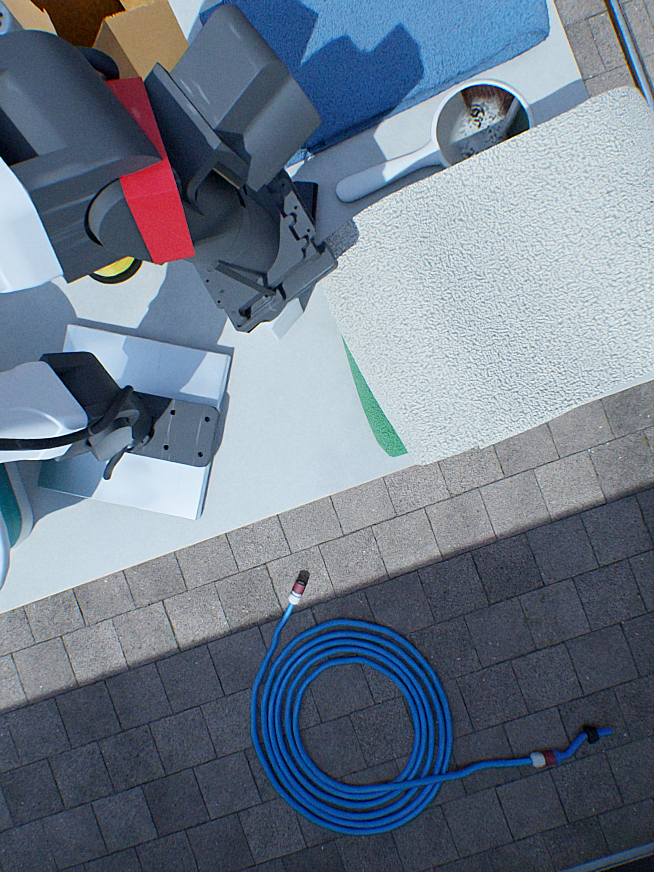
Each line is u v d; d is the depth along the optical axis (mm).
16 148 177
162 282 531
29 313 537
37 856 1340
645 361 379
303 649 1290
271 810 1311
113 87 214
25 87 172
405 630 1295
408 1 499
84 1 358
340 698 1303
